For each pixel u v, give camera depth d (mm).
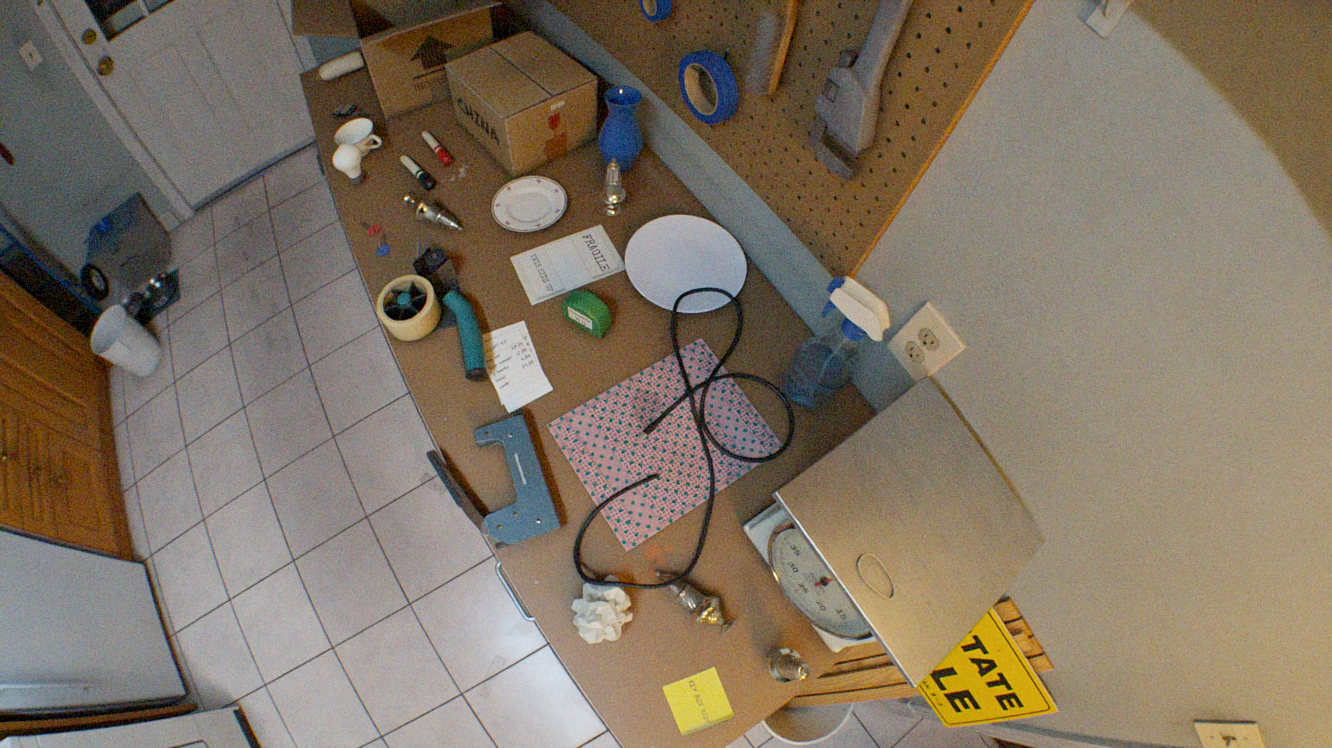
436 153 934
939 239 561
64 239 1287
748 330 865
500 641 1368
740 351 848
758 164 735
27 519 720
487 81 832
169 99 1312
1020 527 528
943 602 485
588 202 934
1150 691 499
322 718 1174
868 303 602
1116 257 376
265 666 1198
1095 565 544
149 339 1444
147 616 1073
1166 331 358
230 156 1740
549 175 952
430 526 1469
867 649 1015
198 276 1678
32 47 659
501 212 886
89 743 493
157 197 1579
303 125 1905
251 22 1343
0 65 581
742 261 897
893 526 513
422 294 763
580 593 673
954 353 622
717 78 639
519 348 801
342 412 1563
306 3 750
